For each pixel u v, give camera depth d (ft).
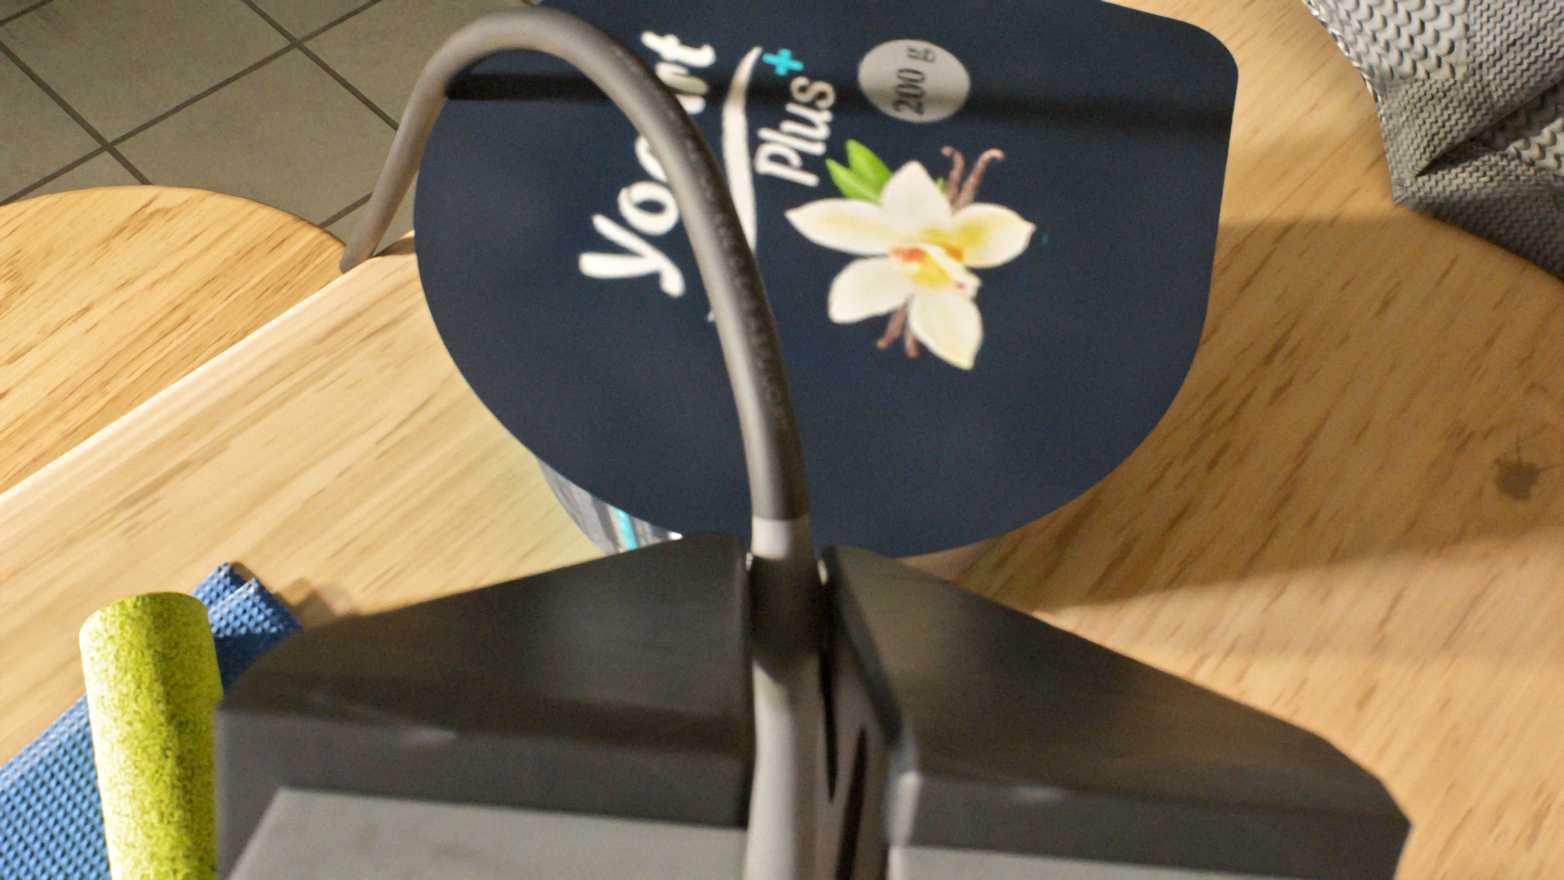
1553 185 0.930
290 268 2.085
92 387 1.953
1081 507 0.780
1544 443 0.832
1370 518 0.793
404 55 4.395
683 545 0.393
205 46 4.342
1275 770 0.240
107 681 0.616
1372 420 0.831
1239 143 0.949
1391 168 0.930
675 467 0.541
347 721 0.219
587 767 0.223
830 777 0.334
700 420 0.553
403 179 0.718
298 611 0.706
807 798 0.413
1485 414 0.840
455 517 0.743
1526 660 0.752
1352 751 0.714
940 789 0.226
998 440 0.562
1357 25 0.962
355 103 4.266
